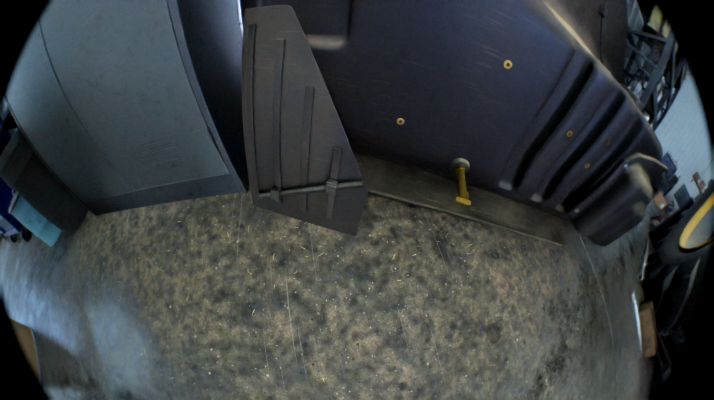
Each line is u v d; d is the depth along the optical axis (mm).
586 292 506
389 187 684
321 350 428
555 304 494
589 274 557
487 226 679
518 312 491
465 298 525
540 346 410
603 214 354
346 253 587
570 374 310
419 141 509
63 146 217
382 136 530
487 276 566
